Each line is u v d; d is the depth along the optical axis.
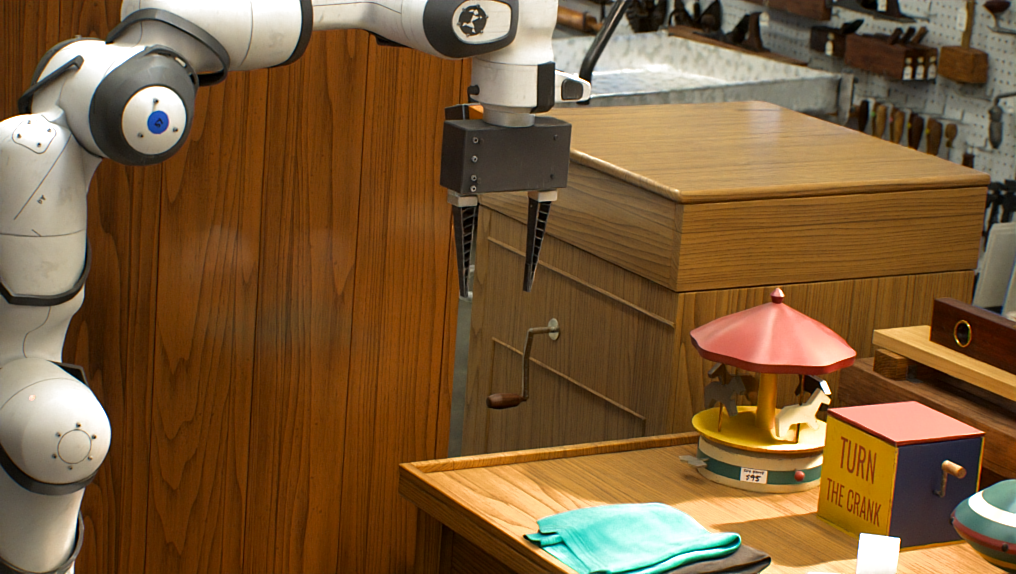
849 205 3.645
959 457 3.130
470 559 3.208
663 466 3.370
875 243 3.684
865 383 3.573
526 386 3.813
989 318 3.448
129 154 2.606
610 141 3.799
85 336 3.125
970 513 2.947
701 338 3.312
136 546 3.228
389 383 3.348
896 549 2.865
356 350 3.312
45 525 2.699
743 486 3.298
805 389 3.384
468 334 6.775
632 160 3.679
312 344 3.278
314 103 3.196
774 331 3.272
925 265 3.739
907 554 3.116
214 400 3.231
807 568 3.045
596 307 3.718
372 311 3.309
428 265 3.332
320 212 3.237
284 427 3.288
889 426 3.132
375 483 3.375
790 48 7.578
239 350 3.230
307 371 3.285
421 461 3.282
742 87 6.062
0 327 2.679
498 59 2.887
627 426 3.669
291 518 3.326
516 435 3.932
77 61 2.645
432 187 3.307
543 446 3.867
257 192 3.188
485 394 4.004
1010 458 3.333
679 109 4.082
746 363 3.241
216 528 3.277
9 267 2.633
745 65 6.509
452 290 3.358
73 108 2.637
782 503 3.262
